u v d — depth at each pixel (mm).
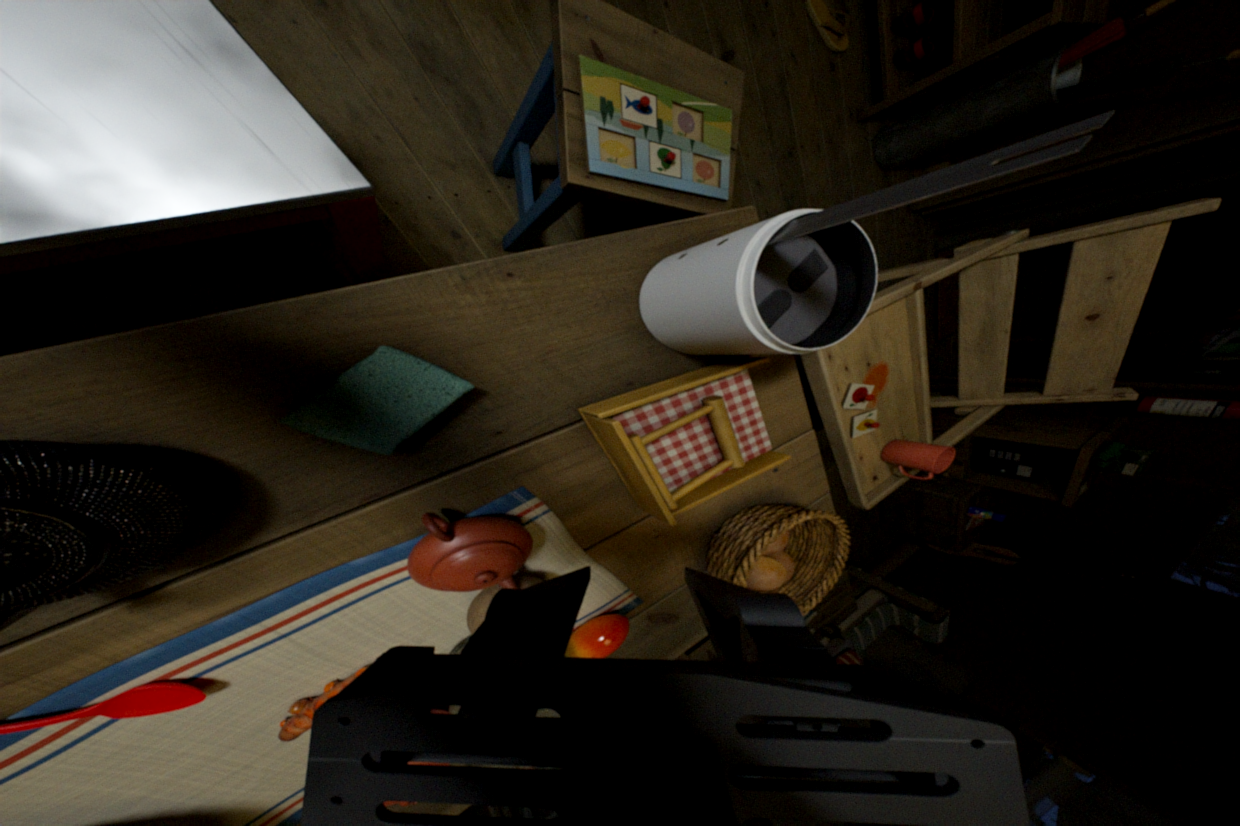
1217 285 2754
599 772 70
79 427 185
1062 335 652
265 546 245
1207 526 1748
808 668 96
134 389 189
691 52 544
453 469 294
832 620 1667
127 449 195
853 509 2391
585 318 291
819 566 531
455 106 774
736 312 232
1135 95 1096
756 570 439
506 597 127
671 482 363
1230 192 2453
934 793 76
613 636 381
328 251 610
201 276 687
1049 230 2331
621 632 387
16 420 175
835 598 1590
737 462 373
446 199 822
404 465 265
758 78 1069
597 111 505
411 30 706
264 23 622
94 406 185
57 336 633
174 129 184
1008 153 134
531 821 80
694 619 525
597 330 300
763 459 422
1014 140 1314
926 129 1247
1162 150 1124
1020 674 2071
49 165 171
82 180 177
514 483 312
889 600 2314
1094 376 684
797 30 1074
